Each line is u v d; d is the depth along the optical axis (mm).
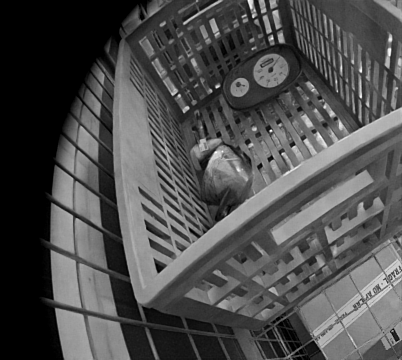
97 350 196
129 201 209
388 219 410
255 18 448
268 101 567
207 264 211
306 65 578
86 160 269
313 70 574
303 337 956
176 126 504
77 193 234
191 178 480
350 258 463
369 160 234
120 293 282
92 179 280
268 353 819
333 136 1630
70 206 213
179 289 207
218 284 264
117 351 231
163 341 341
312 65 561
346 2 301
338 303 817
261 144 1511
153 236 241
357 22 315
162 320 365
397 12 249
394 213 412
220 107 562
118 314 261
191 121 558
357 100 474
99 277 246
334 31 383
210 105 560
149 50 572
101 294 239
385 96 388
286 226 266
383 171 268
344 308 814
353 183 274
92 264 188
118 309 265
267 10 447
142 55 337
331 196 271
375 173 262
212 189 427
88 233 245
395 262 840
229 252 215
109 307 247
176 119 520
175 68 423
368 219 355
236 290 304
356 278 831
